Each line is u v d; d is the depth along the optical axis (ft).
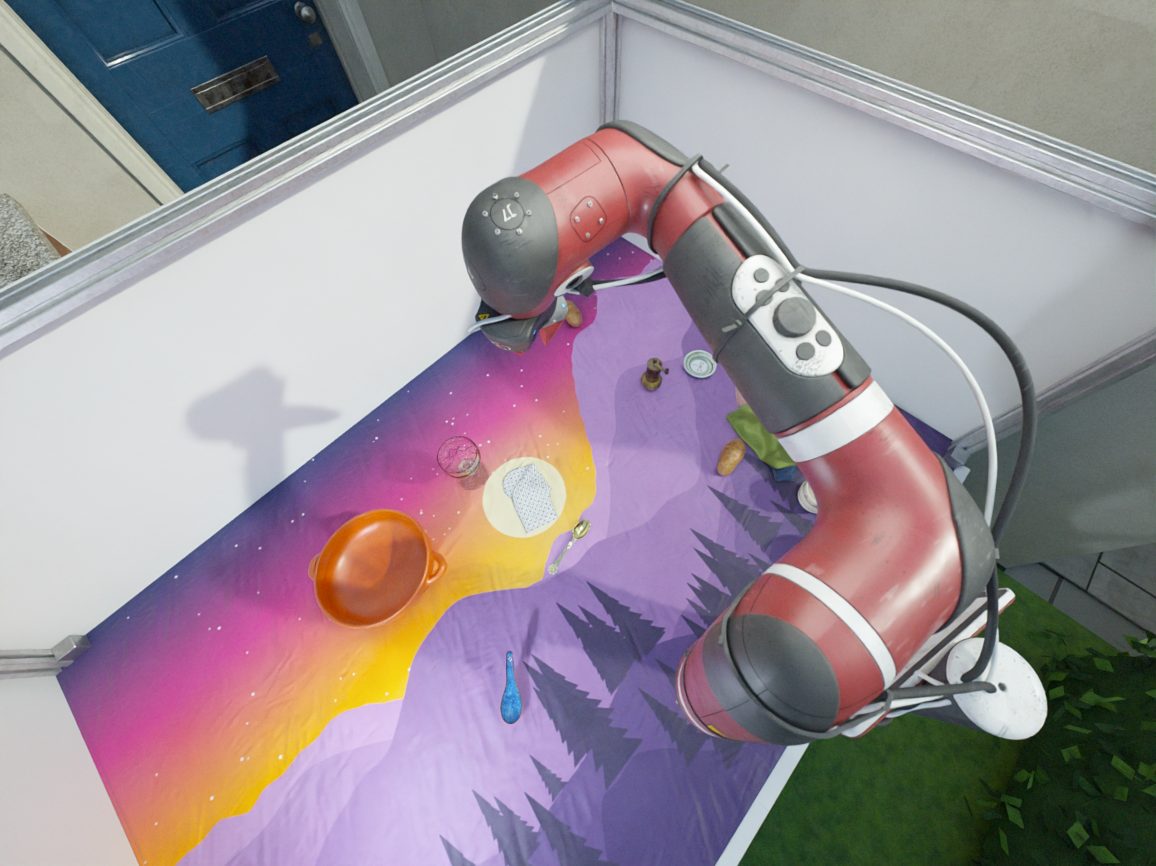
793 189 3.283
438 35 5.871
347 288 3.119
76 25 4.220
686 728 2.925
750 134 3.227
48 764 2.711
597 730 2.932
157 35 4.636
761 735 1.089
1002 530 1.108
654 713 2.967
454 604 3.302
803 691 0.897
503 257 1.097
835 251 3.383
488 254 1.101
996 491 4.833
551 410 4.024
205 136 5.345
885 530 1.026
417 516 3.610
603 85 3.664
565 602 3.291
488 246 1.089
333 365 3.436
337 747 2.923
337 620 2.984
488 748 2.901
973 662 1.322
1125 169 2.091
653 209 1.175
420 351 4.059
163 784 2.856
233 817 2.773
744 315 1.107
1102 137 2.617
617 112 3.867
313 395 3.470
